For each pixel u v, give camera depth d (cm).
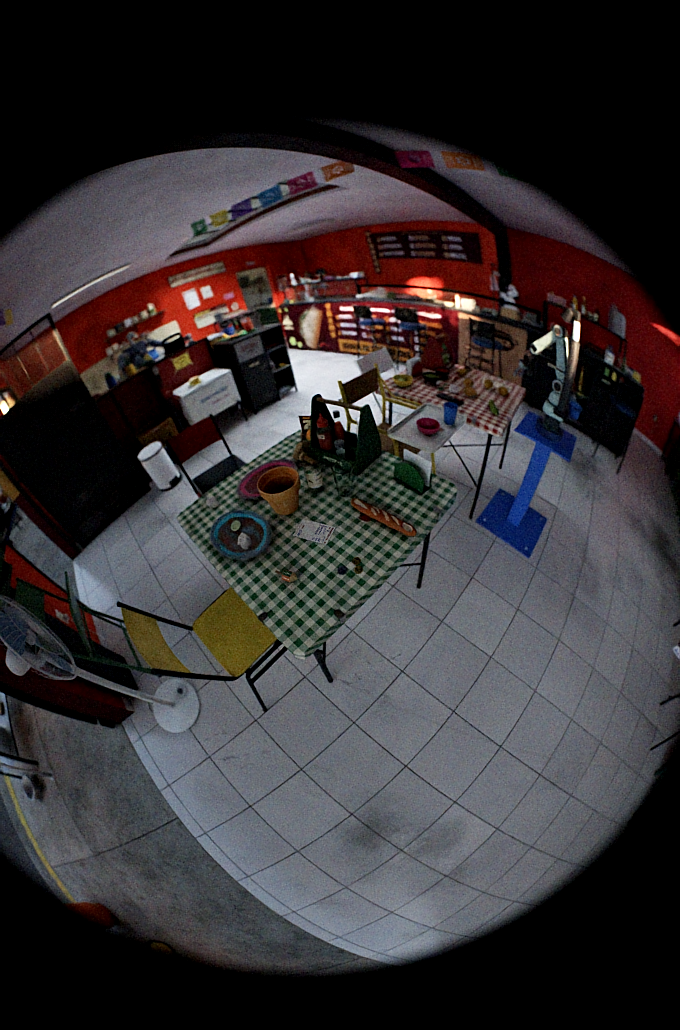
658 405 111.3
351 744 110.8
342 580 81.1
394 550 83.3
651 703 49.8
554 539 144.5
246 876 68.5
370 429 96.7
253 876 68.6
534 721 89.9
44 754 113.7
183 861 73.5
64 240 50.4
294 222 241.6
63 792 94.9
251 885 64.1
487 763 86.5
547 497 165.0
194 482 160.3
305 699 128.8
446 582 149.3
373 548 85.3
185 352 251.7
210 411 272.5
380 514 89.0
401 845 71.6
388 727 112.0
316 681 133.4
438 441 107.0
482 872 43.8
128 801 98.0
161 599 183.2
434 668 123.7
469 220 150.3
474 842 60.1
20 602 86.1
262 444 270.5
